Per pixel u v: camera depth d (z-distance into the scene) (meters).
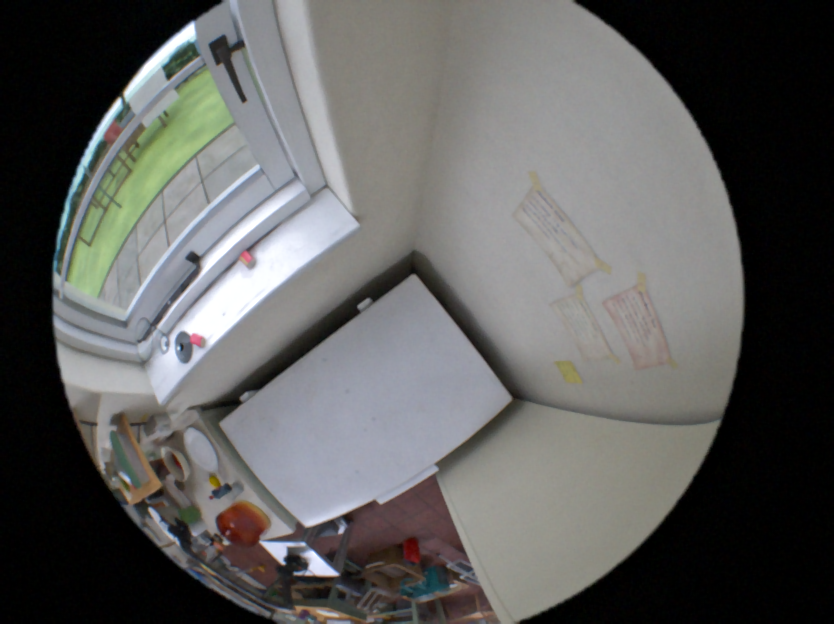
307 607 0.415
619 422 0.373
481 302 0.802
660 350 0.234
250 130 0.316
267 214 0.484
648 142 0.115
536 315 0.563
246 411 0.772
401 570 1.122
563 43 0.103
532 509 0.357
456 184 0.513
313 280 0.668
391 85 0.277
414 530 1.378
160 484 0.279
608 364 0.391
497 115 0.292
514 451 0.650
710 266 0.092
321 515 0.693
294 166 0.448
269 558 1.188
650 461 0.185
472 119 0.338
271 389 0.793
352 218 0.530
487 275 0.662
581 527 0.198
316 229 0.525
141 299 0.375
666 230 0.158
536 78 0.186
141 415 0.416
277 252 0.515
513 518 0.369
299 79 0.243
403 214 0.694
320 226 0.526
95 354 0.228
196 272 0.447
